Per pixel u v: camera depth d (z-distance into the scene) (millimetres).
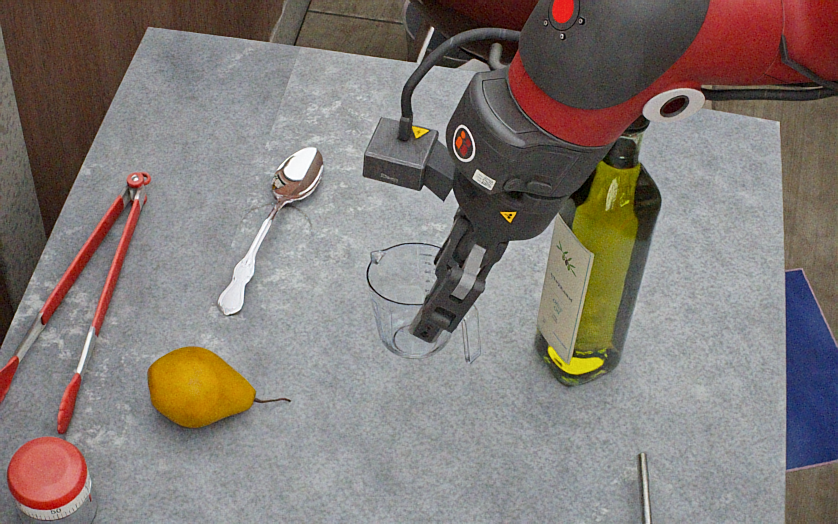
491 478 1023
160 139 1251
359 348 1101
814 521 2032
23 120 1341
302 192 1206
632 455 1042
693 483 1026
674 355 1109
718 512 1009
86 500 955
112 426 1038
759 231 1207
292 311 1123
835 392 2196
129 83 1301
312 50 1344
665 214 1216
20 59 1299
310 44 2727
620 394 1081
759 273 1173
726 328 1130
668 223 1208
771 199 1235
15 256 1360
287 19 2611
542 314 1066
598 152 828
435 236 1185
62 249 1156
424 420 1057
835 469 2098
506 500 1011
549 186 841
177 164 1230
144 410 1050
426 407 1065
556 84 781
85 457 1017
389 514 999
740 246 1194
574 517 1003
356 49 2723
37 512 930
